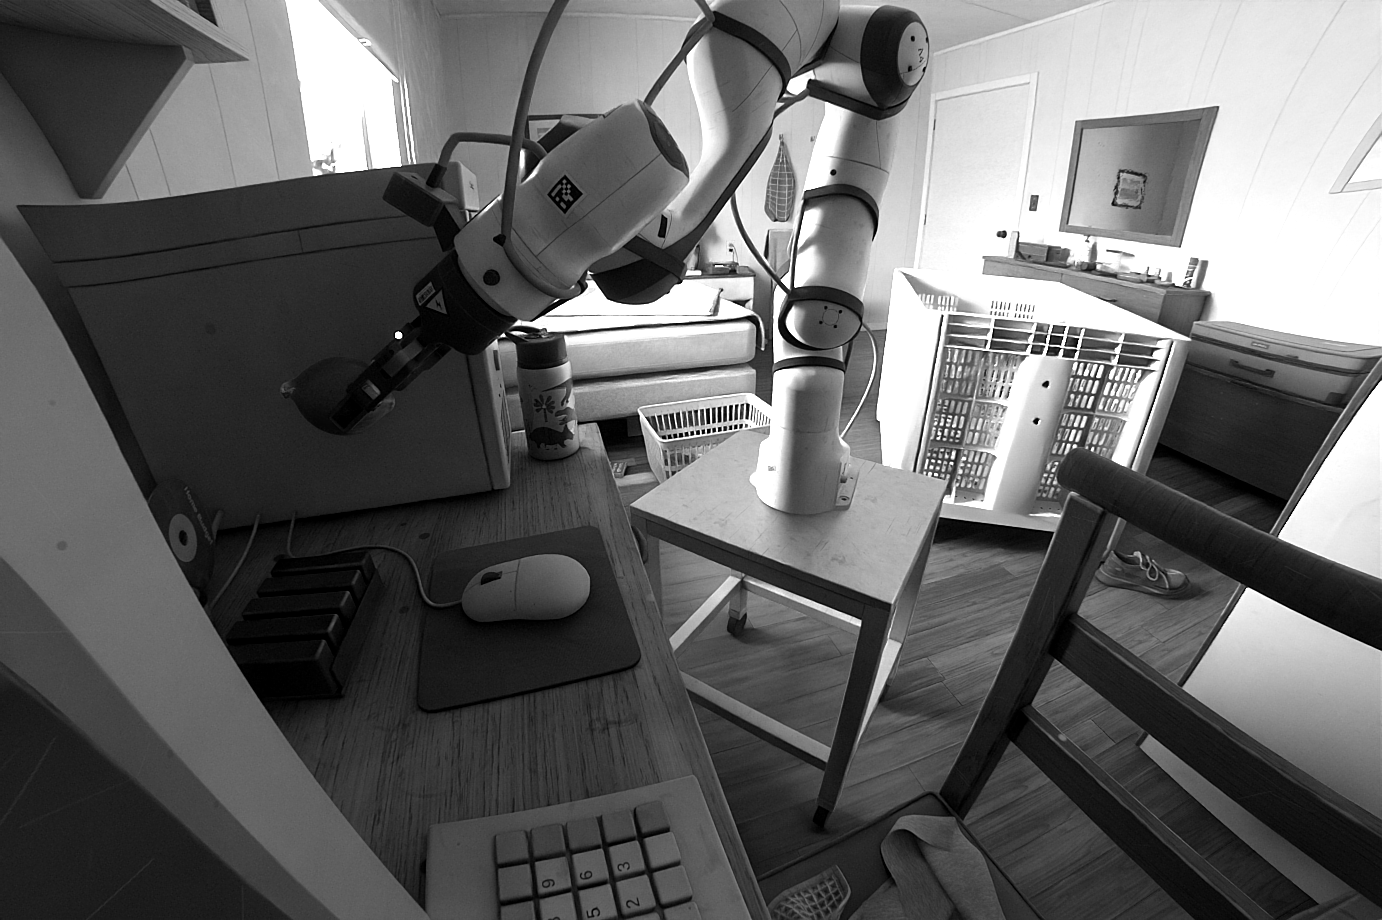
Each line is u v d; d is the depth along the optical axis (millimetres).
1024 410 1430
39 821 56
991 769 493
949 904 411
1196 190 2206
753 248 624
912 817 500
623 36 3194
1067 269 2676
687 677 1014
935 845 470
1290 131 1829
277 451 504
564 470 669
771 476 855
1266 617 731
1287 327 1940
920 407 1528
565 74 3210
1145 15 2237
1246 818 771
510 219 338
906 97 540
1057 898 733
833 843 498
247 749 98
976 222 3768
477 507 588
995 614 1409
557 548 510
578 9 2995
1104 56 2486
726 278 3724
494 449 580
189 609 89
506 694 350
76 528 66
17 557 58
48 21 378
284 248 430
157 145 552
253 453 497
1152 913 697
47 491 62
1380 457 591
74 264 372
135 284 395
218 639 96
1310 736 685
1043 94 2936
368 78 1718
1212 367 1973
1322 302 1816
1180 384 2137
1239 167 2007
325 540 524
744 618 1393
